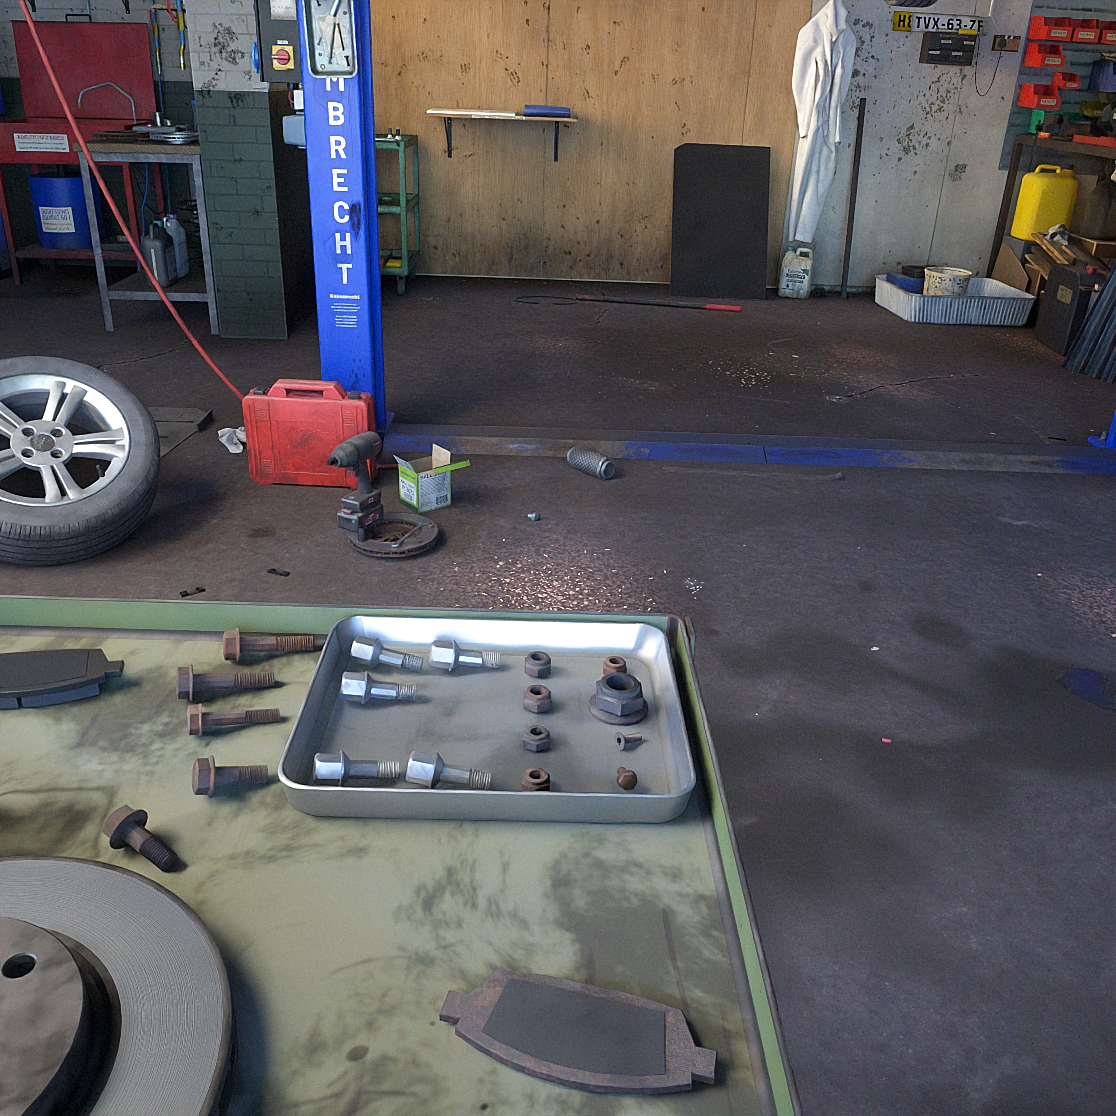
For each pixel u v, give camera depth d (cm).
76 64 567.8
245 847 55.7
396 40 574.8
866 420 399.9
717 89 588.8
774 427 387.2
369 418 306.9
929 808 187.0
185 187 611.7
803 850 175.7
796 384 442.8
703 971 49.2
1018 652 240.0
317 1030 45.3
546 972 48.8
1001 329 562.4
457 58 579.6
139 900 49.0
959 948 156.5
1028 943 157.8
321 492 312.5
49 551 254.1
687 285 604.7
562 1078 42.8
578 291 608.9
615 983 48.3
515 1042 44.2
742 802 186.8
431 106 591.3
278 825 57.4
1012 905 165.2
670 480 332.7
